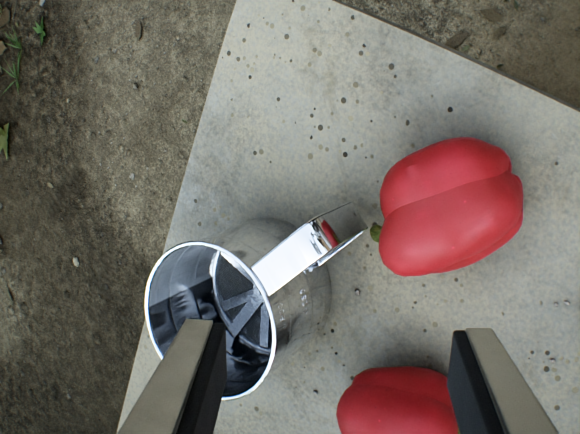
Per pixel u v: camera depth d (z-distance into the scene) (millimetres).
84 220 1712
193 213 533
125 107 1580
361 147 454
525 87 397
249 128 494
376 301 469
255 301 501
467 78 413
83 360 1815
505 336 428
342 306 482
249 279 505
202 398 82
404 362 466
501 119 407
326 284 477
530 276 413
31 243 1837
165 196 1572
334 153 465
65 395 1884
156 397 79
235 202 511
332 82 456
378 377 434
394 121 440
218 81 501
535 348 419
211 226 526
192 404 80
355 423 416
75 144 1681
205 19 1437
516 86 400
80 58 1625
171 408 77
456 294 440
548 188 399
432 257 369
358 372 485
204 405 83
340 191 468
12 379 2003
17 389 1998
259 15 475
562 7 1085
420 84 428
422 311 453
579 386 408
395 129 440
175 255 451
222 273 519
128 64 1554
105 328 1750
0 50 1761
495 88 406
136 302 1674
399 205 380
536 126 397
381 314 469
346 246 473
